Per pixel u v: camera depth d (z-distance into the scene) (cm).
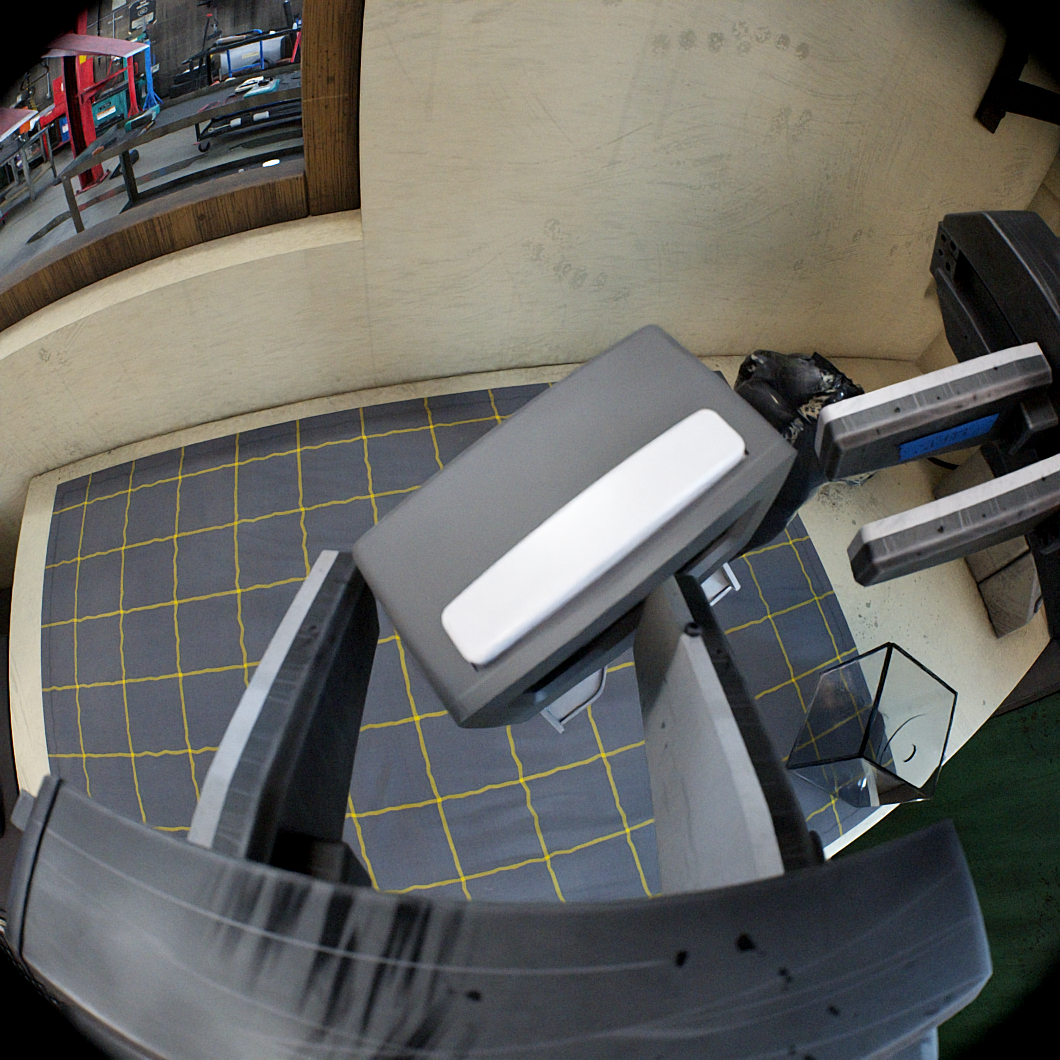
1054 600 7.7
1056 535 6.6
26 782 17.9
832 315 44.4
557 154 24.7
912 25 13.0
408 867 23.0
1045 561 8.1
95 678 23.5
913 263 38.3
